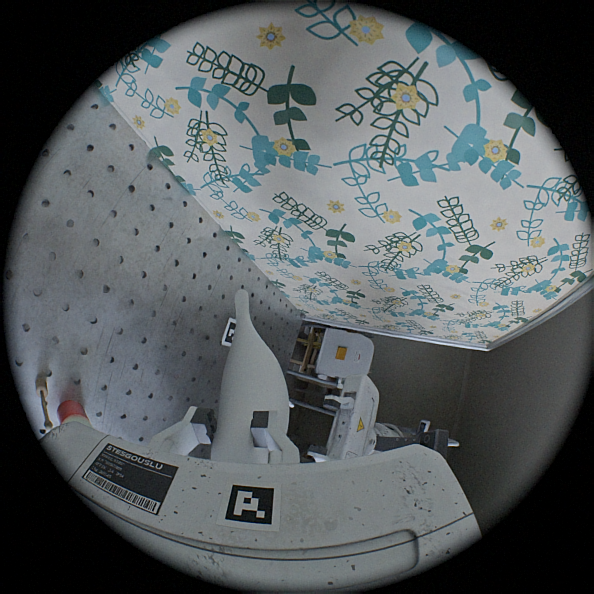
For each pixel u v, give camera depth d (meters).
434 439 0.212
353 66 0.115
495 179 0.158
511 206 0.173
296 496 0.055
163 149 0.252
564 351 0.715
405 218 0.280
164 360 0.357
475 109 0.104
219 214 0.405
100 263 0.227
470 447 1.685
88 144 0.152
